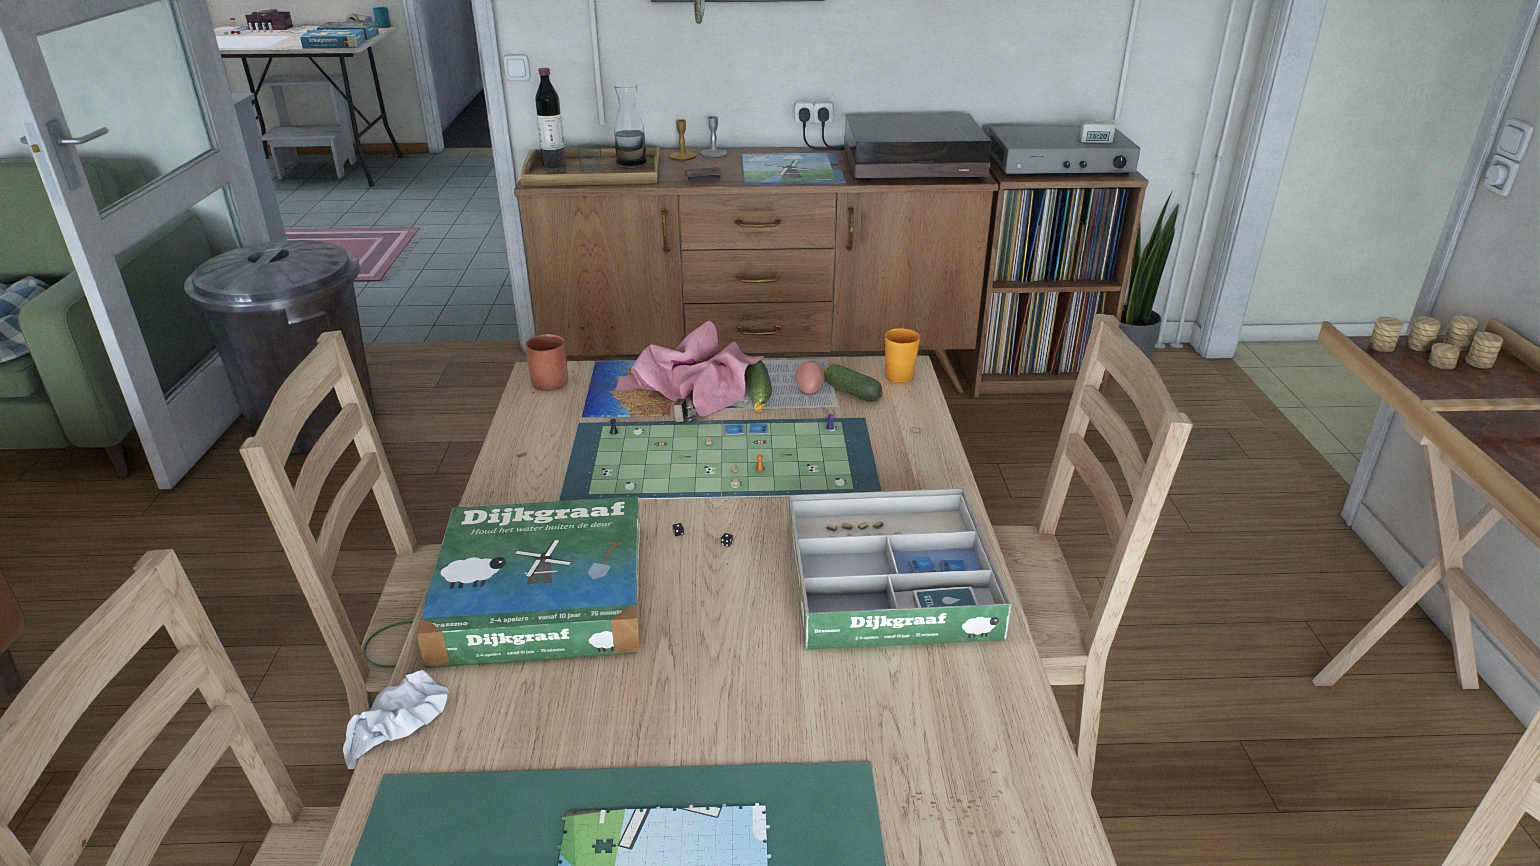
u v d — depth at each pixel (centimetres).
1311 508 300.9
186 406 316.0
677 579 156.5
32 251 329.4
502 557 151.0
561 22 329.2
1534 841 203.0
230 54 527.8
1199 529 292.1
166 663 246.3
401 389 364.3
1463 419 201.7
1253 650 249.7
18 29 245.8
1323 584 271.1
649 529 167.5
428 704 132.6
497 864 113.6
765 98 343.8
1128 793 213.1
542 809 119.9
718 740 129.2
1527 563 228.4
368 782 123.6
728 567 159.0
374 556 281.9
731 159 338.6
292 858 148.2
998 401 356.3
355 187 563.8
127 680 241.4
